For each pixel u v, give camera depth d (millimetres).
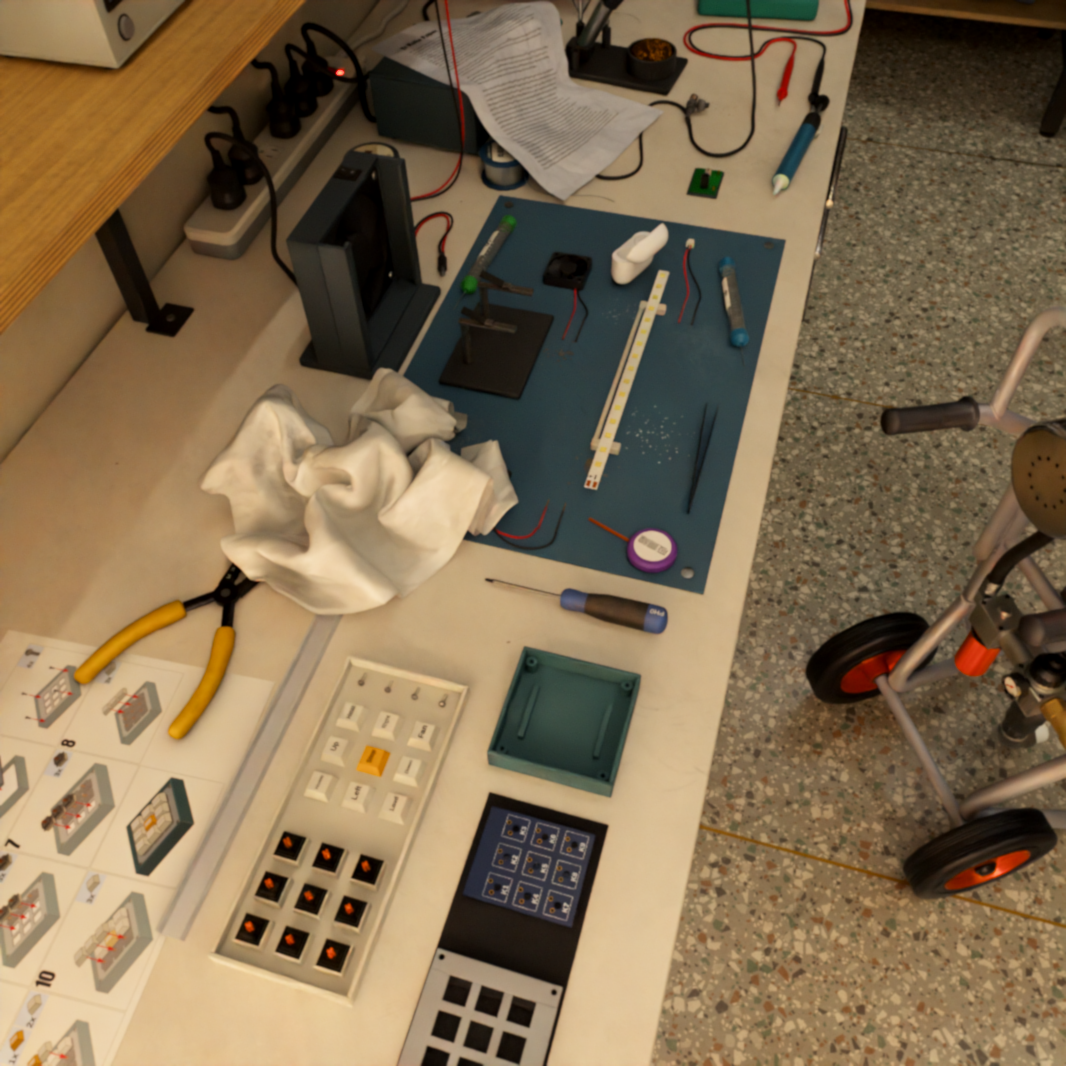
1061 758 1149
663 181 1049
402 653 707
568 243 985
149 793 647
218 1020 564
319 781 638
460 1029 550
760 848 1361
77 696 692
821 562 1648
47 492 807
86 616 733
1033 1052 1202
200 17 661
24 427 860
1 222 527
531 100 1096
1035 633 788
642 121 1112
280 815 629
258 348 906
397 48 1076
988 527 1151
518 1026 550
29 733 675
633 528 767
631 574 741
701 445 818
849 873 1337
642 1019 559
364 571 693
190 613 732
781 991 1250
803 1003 1241
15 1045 558
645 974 573
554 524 772
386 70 1049
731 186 1040
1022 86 2530
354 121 1135
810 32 1229
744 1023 1229
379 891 603
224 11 665
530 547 756
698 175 1046
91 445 837
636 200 1029
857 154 2364
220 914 600
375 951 584
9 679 701
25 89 610
